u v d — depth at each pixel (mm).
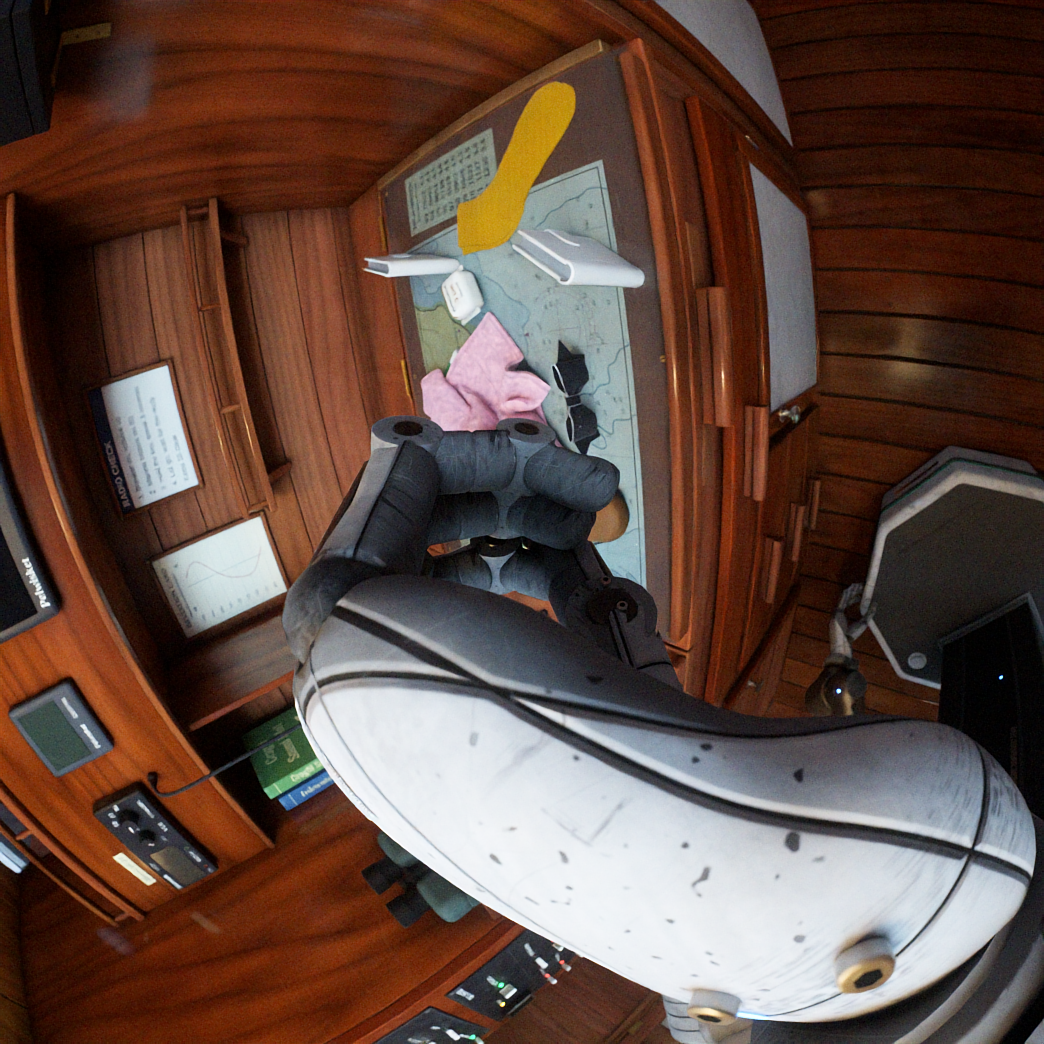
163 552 594
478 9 223
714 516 551
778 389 641
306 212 641
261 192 504
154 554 589
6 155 124
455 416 593
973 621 643
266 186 491
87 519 433
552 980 584
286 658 609
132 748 393
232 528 681
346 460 821
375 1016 309
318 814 622
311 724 53
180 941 348
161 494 581
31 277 287
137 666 396
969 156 440
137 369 509
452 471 100
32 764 282
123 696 387
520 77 353
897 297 740
